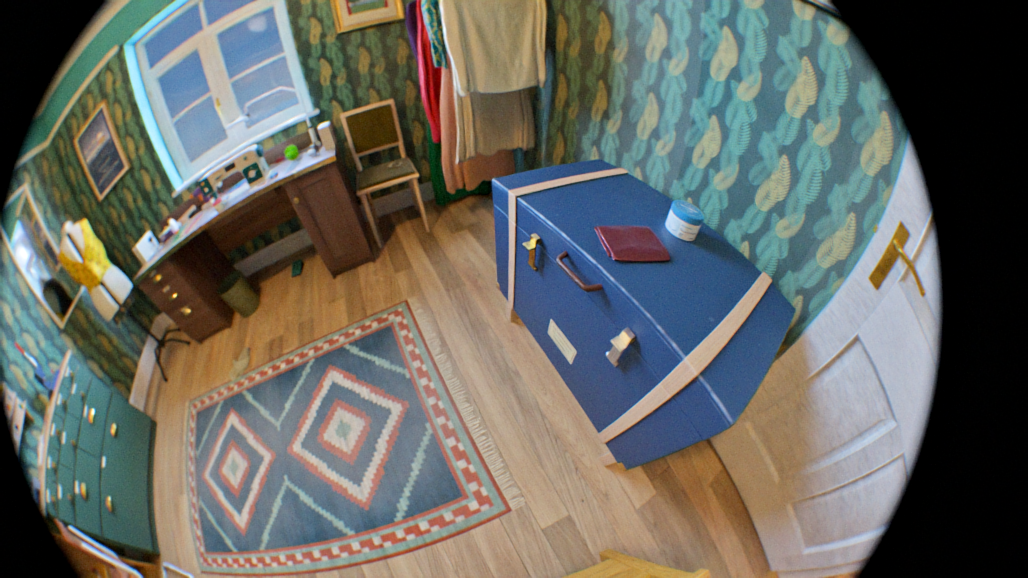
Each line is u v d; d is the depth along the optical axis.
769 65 0.182
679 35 0.371
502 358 1.164
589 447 0.872
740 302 0.391
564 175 0.774
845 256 0.200
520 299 0.963
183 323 1.201
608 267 0.494
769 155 0.350
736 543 0.423
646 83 0.611
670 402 0.404
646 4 0.371
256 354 1.298
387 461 0.911
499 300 1.375
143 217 0.977
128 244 0.974
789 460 0.354
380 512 0.780
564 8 0.648
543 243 0.668
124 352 0.979
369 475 0.875
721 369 0.322
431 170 1.784
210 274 1.345
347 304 1.470
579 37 0.711
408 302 1.428
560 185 0.722
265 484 0.822
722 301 0.406
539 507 0.759
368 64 1.218
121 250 0.942
